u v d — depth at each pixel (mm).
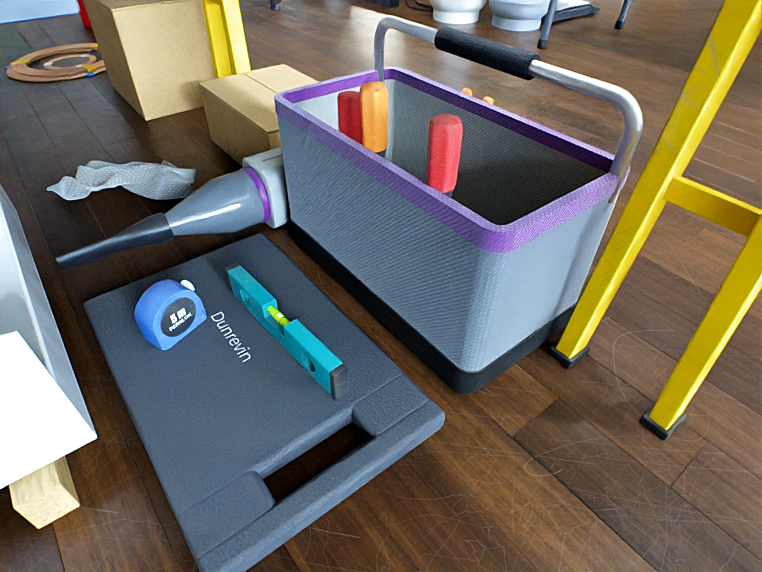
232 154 970
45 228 790
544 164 564
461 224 419
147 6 997
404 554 422
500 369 555
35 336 535
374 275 593
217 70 1098
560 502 457
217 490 436
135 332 580
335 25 1795
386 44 1608
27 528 433
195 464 453
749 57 1570
